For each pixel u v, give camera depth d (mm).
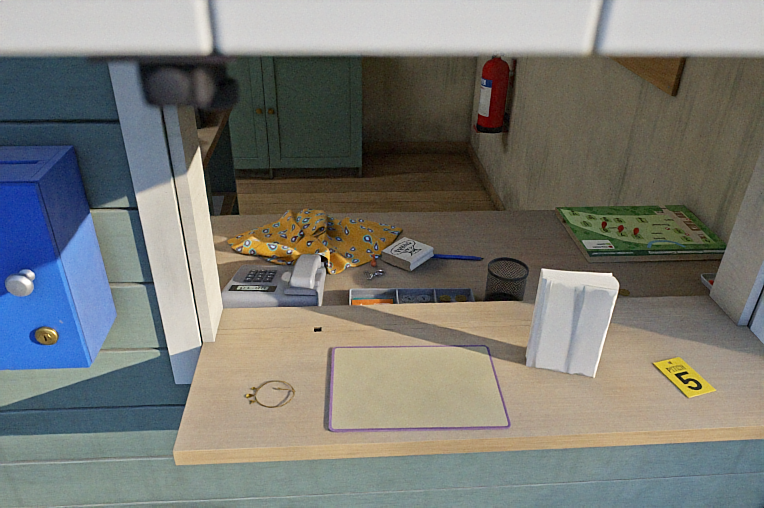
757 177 1063
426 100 4240
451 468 1280
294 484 1272
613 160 2108
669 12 150
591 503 1379
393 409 929
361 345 1062
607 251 1436
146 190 899
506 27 149
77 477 1217
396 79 4150
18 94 822
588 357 982
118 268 976
